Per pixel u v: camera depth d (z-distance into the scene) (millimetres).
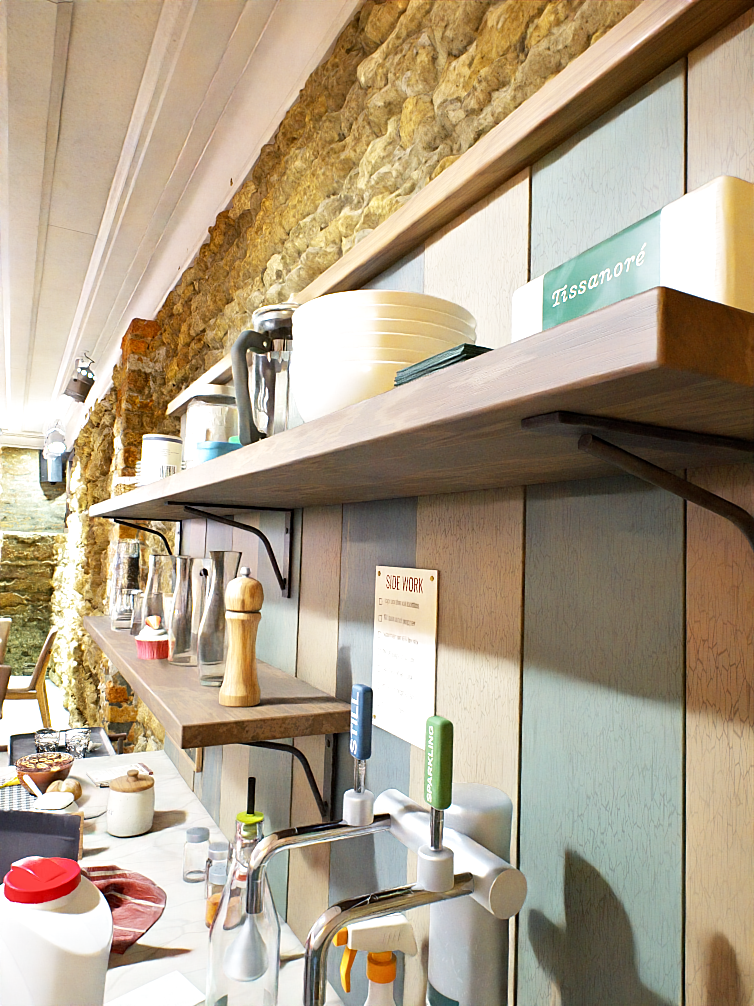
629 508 555
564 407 310
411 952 751
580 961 572
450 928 532
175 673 1152
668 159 542
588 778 576
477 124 895
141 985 966
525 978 629
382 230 893
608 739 560
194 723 837
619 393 280
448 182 757
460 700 740
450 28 947
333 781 999
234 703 925
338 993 955
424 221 819
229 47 1541
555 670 619
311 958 425
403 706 838
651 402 295
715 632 482
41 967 710
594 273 390
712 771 477
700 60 521
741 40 492
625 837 539
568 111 607
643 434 342
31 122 1868
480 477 610
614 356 256
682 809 497
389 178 1133
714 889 470
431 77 1052
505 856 542
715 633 481
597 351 264
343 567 1025
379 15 1152
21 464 7605
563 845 597
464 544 751
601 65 560
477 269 761
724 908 463
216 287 2034
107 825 1460
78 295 3249
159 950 1050
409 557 857
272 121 1642
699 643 492
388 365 602
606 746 562
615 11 699
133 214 2363
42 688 4969
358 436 445
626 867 537
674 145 538
